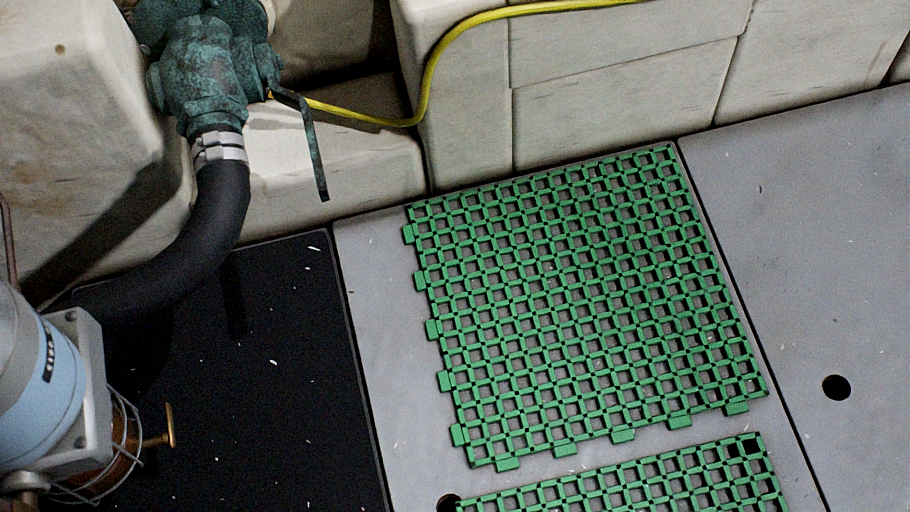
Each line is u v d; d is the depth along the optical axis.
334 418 1.001
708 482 0.939
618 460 0.960
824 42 1.019
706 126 1.117
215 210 0.850
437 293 1.050
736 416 0.971
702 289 1.026
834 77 1.087
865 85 1.119
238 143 0.878
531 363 1.003
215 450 0.995
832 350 0.994
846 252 1.040
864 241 1.044
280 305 1.060
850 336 1.000
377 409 0.998
